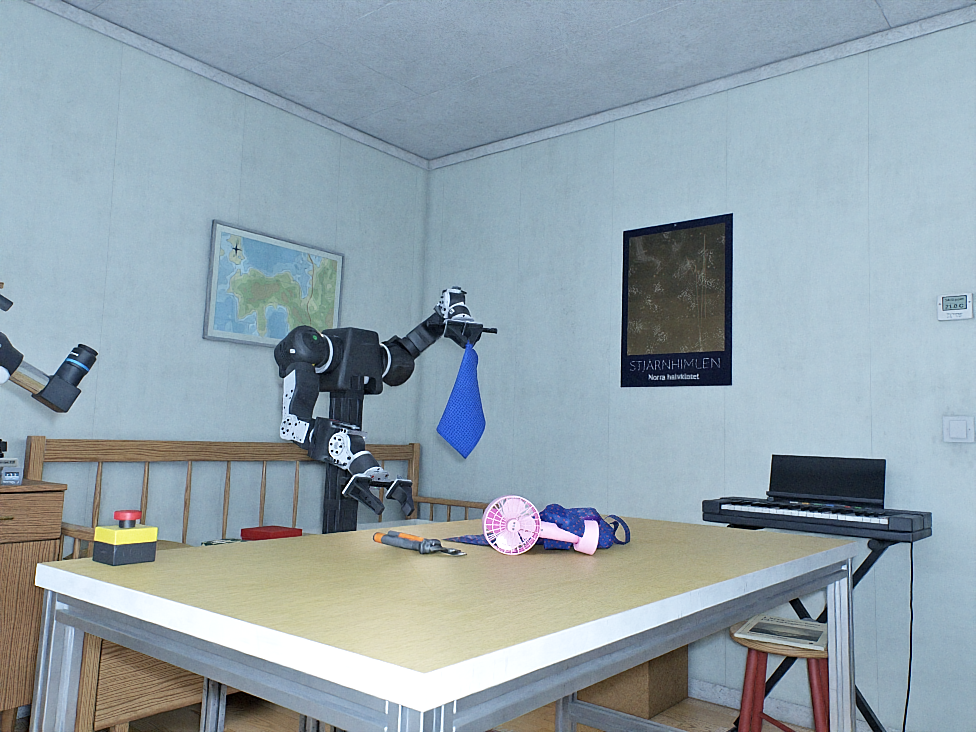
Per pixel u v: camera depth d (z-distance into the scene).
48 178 2.787
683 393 3.211
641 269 3.386
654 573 1.297
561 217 3.695
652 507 3.250
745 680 2.173
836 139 2.925
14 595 2.270
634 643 1.034
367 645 0.797
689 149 3.304
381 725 0.751
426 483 4.084
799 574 1.539
